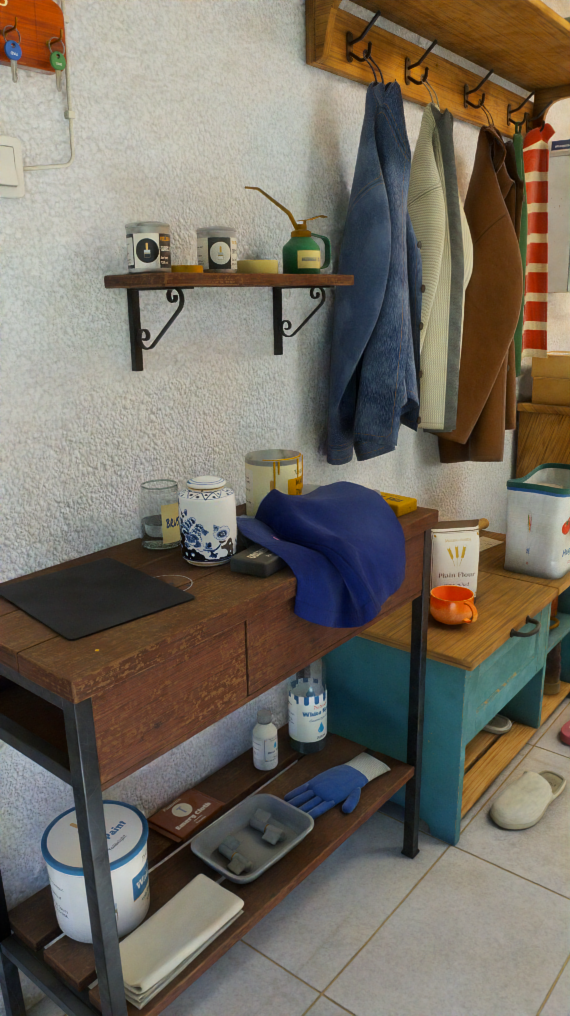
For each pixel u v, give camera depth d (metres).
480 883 1.597
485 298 1.962
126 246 1.232
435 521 1.469
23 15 1.003
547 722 2.200
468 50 1.895
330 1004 1.321
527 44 1.845
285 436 1.635
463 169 2.063
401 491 2.069
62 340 1.168
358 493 1.376
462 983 1.356
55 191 1.115
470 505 2.434
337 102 1.595
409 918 1.509
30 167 1.066
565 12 2.449
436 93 1.844
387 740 1.769
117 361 1.256
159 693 0.970
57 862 1.137
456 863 1.657
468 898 1.557
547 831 1.748
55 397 1.174
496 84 2.083
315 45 1.468
